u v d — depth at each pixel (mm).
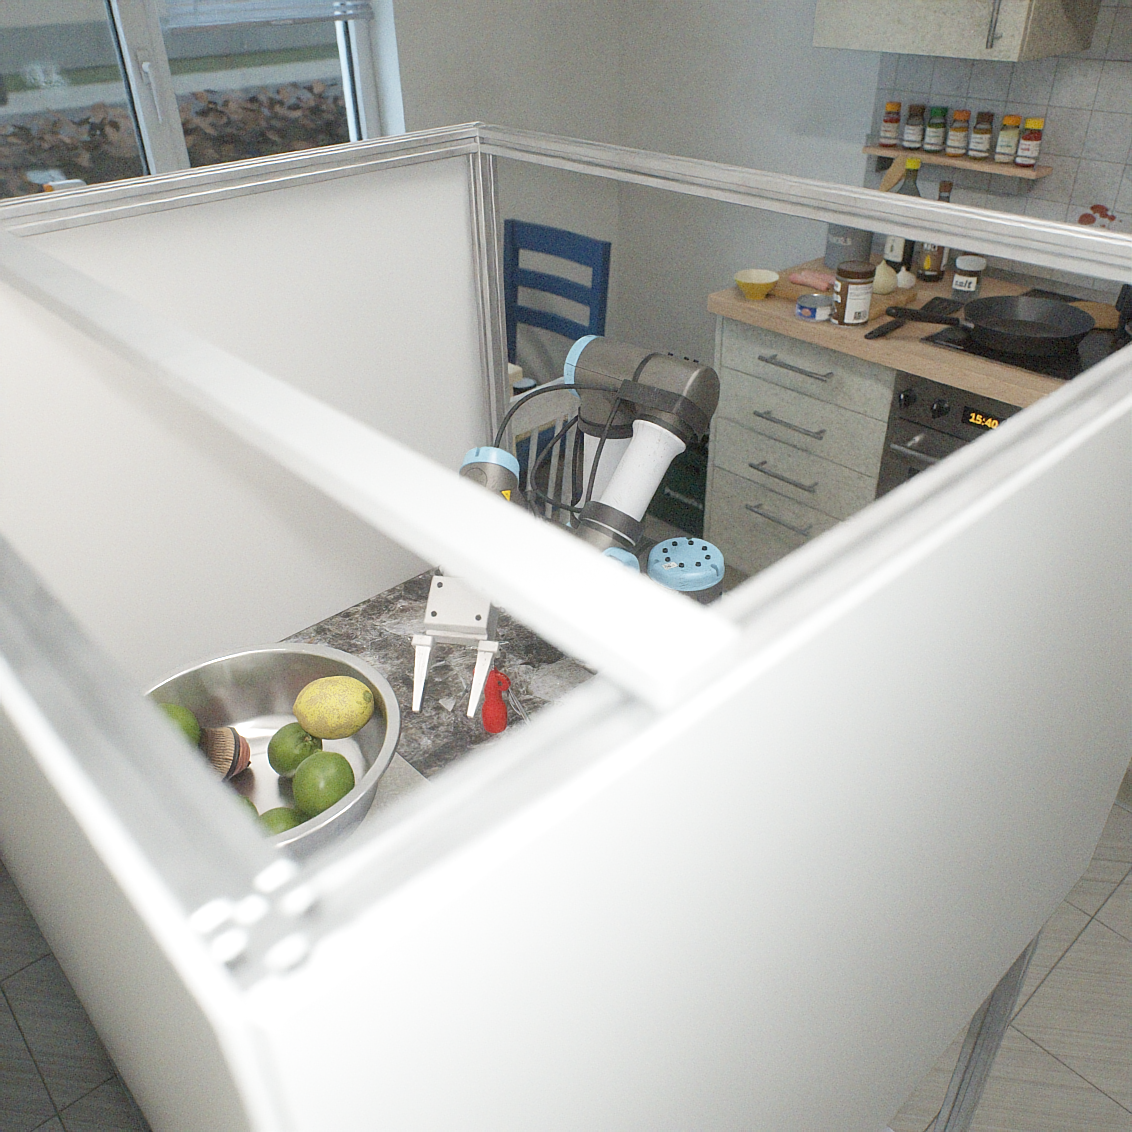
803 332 2239
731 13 2776
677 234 3230
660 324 3443
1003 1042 1743
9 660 347
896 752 467
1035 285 2405
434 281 1342
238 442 1233
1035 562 501
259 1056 244
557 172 3152
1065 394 522
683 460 3100
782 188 963
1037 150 2257
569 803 286
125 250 1054
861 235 2504
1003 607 494
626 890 331
